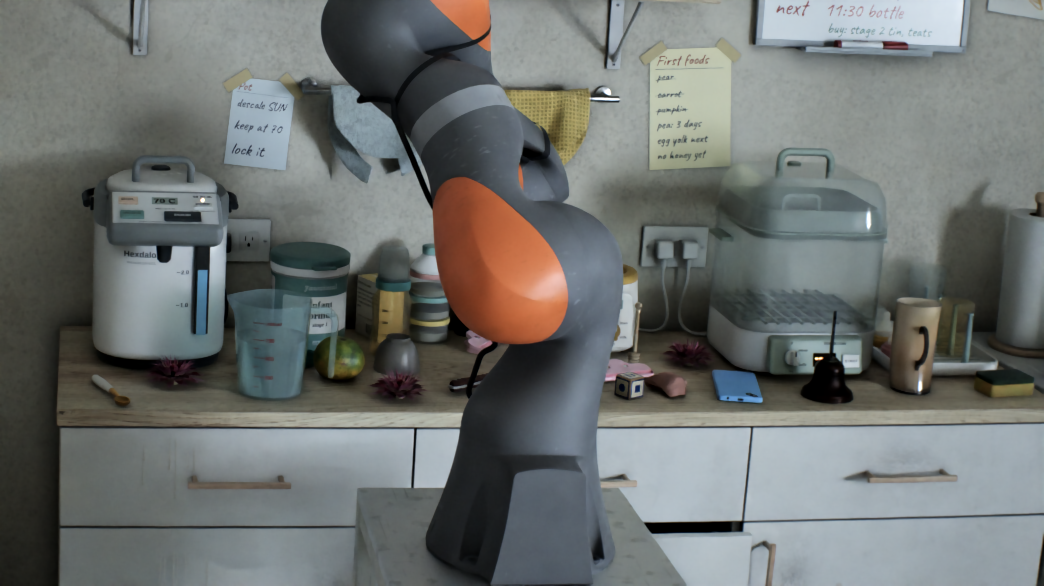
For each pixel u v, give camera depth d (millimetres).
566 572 2371
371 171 3302
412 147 3269
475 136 2442
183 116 3297
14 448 3368
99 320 3103
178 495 2932
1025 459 3128
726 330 3280
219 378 3075
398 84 2512
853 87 3458
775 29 3405
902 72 3466
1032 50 3494
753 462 3057
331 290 3206
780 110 3446
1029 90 3508
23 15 3225
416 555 2455
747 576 3034
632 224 3448
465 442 2443
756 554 3089
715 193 3459
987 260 3562
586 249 2371
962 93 3490
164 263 3057
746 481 3068
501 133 2451
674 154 3432
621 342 3294
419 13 2550
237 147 3319
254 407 2941
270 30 3289
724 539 3015
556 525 2357
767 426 3053
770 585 3062
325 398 3002
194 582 2963
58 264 3316
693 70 3407
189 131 3303
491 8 3336
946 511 3125
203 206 3007
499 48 3352
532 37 3356
